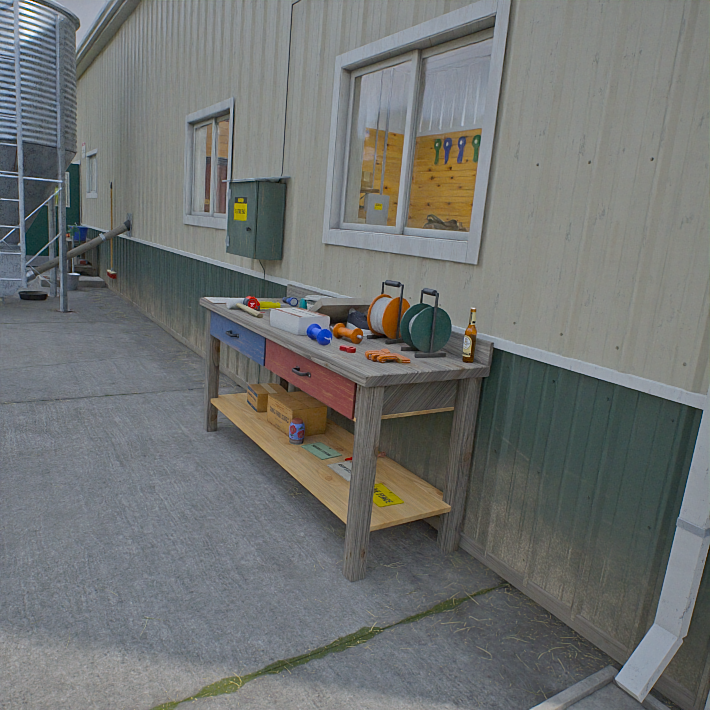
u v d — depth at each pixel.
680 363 1.754
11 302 7.726
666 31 1.741
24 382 4.392
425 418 2.805
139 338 6.239
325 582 2.258
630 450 1.902
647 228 1.804
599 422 2.000
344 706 1.676
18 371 4.659
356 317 2.847
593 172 1.955
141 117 7.364
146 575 2.200
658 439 1.822
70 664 1.737
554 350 2.147
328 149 3.472
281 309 2.824
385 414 2.259
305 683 1.748
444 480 2.706
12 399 3.996
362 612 2.099
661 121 1.769
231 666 1.789
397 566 2.409
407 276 2.872
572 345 2.075
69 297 8.552
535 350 2.195
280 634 1.949
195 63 5.448
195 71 5.458
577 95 2.014
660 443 1.818
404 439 2.956
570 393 2.096
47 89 6.704
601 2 1.919
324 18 3.425
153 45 6.776
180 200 6.087
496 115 2.335
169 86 6.275
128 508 2.682
